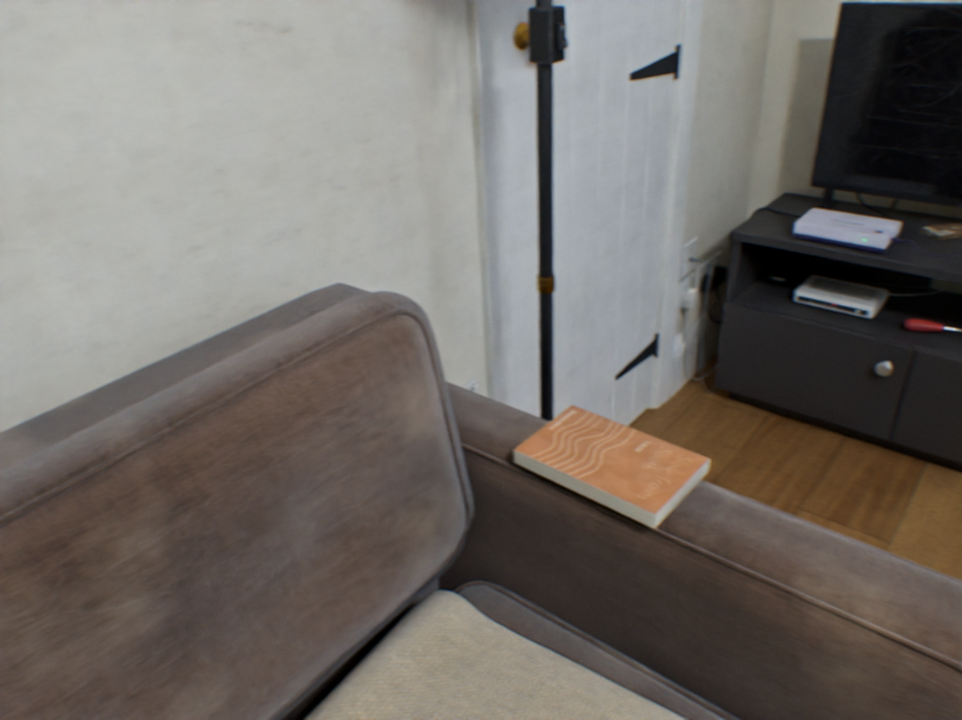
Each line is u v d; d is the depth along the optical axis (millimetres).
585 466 892
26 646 546
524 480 942
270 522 697
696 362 2228
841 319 1844
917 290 1961
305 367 734
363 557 798
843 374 1837
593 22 1373
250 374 697
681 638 857
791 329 1874
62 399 803
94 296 799
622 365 1877
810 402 1922
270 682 719
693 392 2162
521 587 1018
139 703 616
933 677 686
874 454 1876
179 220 850
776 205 2010
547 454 916
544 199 1056
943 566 1549
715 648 827
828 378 1865
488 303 1333
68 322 785
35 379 775
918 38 1670
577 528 899
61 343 786
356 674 836
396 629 893
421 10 1043
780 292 1992
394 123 1062
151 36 771
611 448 920
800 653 758
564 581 957
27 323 754
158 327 867
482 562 1051
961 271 1594
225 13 825
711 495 866
